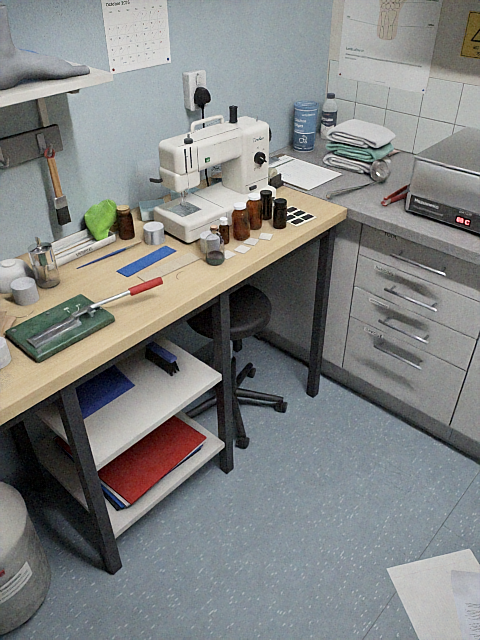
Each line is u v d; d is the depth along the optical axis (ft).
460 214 5.693
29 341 4.217
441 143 6.032
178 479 6.144
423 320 6.414
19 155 4.969
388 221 5.980
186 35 5.859
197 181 5.454
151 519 6.423
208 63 6.239
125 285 5.000
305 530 6.296
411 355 6.780
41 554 5.473
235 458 7.126
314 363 7.602
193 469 6.270
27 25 4.622
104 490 5.974
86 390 5.692
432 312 6.276
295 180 6.861
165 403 5.549
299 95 7.686
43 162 5.236
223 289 5.115
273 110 7.405
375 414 7.726
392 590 5.738
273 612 5.567
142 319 4.585
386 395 7.704
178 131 6.320
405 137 7.558
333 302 7.288
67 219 5.469
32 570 5.238
